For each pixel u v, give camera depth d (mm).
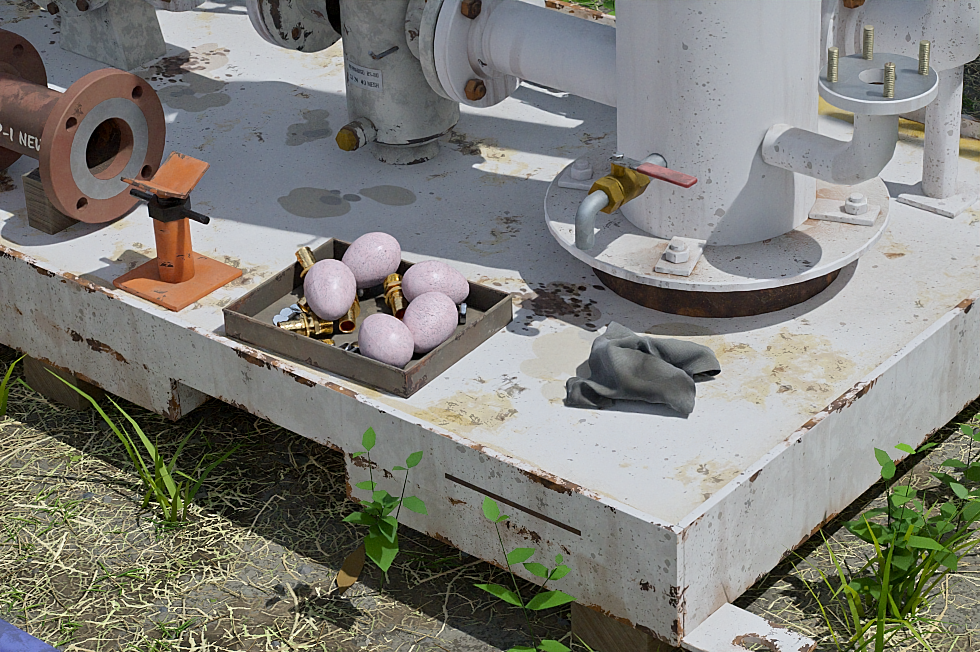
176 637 2711
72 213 3062
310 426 2779
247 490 2952
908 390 2776
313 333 2849
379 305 2922
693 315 2875
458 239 3060
